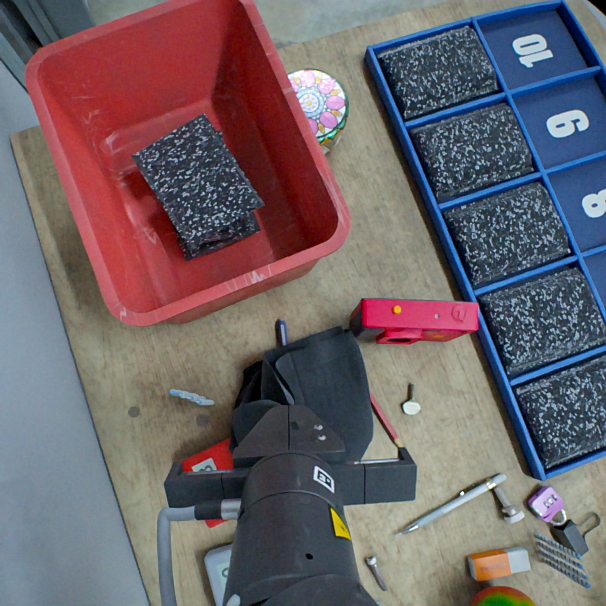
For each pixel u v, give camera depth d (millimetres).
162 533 197
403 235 420
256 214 416
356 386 384
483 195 410
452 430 401
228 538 388
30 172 420
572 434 377
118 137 421
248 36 349
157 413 398
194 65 385
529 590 387
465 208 406
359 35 441
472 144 404
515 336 385
